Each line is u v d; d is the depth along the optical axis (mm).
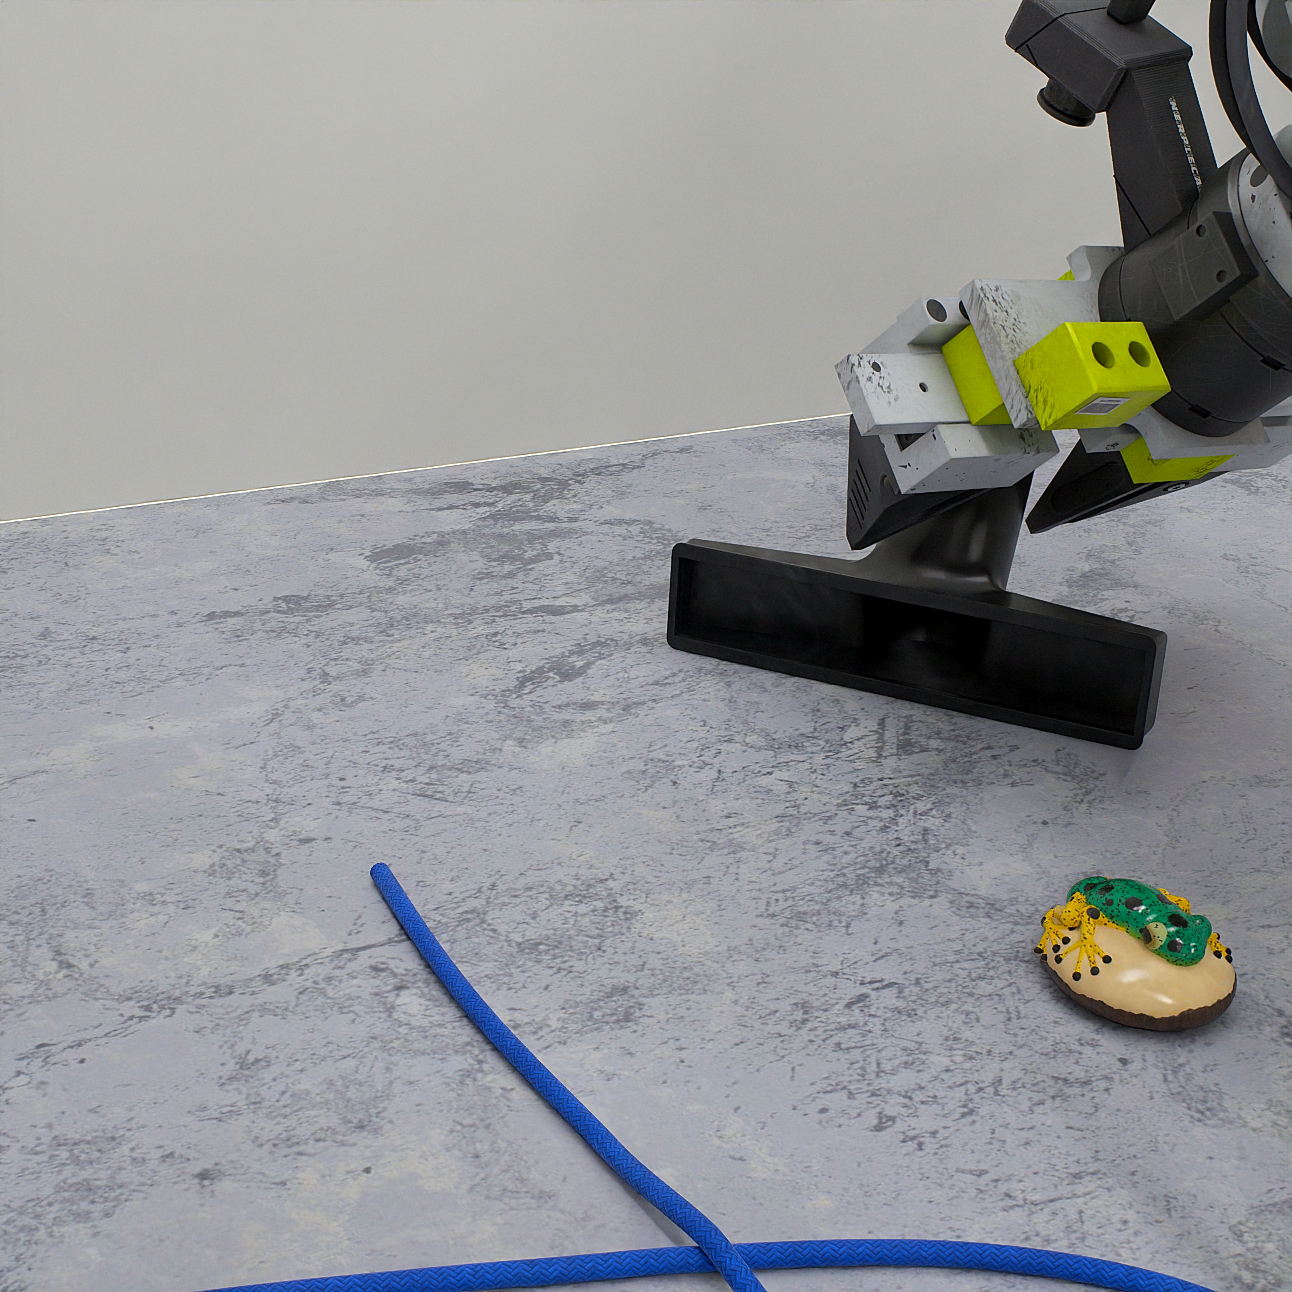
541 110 782
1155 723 627
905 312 552
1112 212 915
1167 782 592
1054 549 754
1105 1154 439
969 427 554
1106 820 571
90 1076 454
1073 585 724
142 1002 480
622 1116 446
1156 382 535
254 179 744
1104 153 901
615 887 532
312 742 600
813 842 555
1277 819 574
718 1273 403
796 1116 448
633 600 701
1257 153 518
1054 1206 424
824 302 867
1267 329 532
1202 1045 476
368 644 662
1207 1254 412
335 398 789
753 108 820
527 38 769
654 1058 465
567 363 826
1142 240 568
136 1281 396
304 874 533
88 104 710
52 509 757
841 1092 456
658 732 612
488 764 590
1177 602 712
